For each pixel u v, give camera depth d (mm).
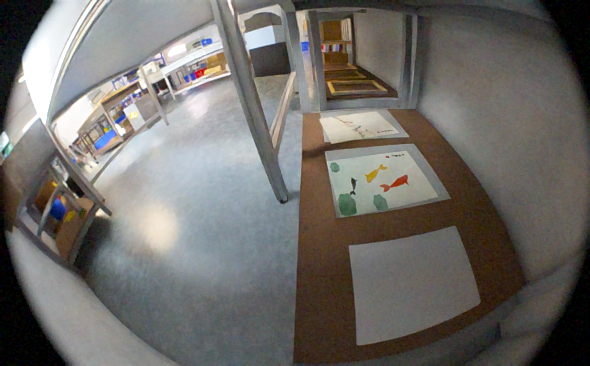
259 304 386
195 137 1219
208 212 650
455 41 323
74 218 532
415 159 466
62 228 469
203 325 334
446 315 171
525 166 178
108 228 641
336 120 696
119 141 1697
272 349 290
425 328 170
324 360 175
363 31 1179
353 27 1325
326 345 196
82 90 509
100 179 1206
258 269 464
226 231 575
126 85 1602
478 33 208
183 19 661
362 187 427
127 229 625
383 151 515
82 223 482
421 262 263
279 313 364
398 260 280
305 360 179
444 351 125
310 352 190
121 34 346
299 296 269
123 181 1003
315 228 370
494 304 129
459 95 409
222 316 360
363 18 1070
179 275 455
